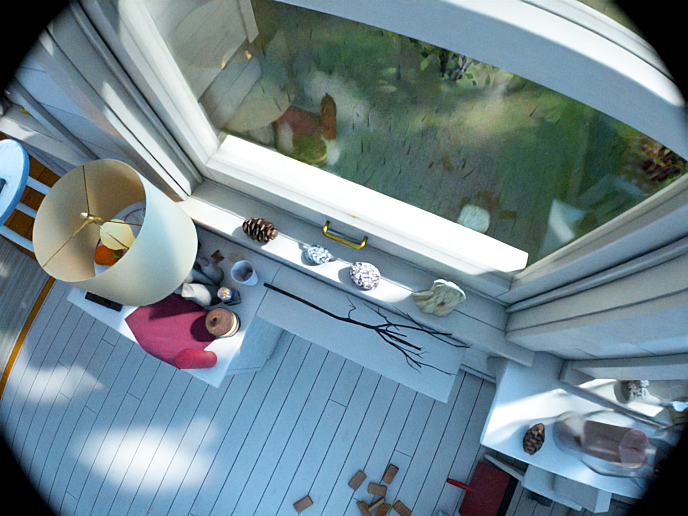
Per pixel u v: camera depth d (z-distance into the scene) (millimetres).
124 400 1493
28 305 1620
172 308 1041
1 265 1688
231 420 1470
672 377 456
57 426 1451
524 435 659
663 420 628
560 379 680
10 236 902
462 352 995
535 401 678
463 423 1455
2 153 834
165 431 1459
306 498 1362
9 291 1643
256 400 1495
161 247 600
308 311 1035
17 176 807
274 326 1379
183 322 1028
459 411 1470
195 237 726
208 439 1447
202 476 1401
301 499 1369
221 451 1432
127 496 1368
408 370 982
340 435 1450
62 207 607
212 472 1406
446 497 1367
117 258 1062
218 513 1356
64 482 1372
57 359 1546
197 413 1479
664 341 403
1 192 794
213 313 961
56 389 1503
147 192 562
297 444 1440
